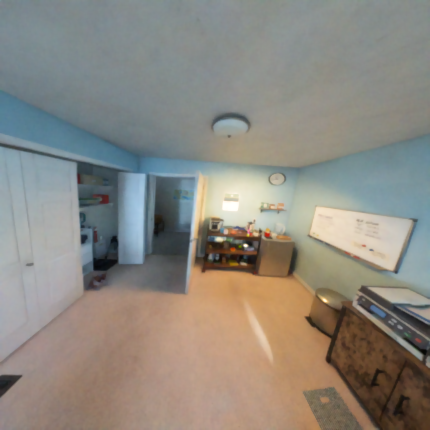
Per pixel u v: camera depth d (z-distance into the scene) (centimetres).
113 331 114.0
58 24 41.9
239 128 90.8
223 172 225.5
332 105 70.2
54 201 110.9
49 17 40.2
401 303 74.8
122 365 92.8
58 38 46.0
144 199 196.8
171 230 385.2
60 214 116.1
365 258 119.7
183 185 365.1
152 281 177.5
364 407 81.0
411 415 61.2
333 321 118.0
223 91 65.4
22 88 72.7
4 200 83.4
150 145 157.6
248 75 55.6
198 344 108.5
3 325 89.1
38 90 73.4
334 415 77.2
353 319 88.0
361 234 124.9
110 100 78.1
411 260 94.1
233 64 51.3
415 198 95.4
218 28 40.3
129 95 72.7
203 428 70.3
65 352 97.9
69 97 77.8
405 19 35.6
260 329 123.7
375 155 121.9
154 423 70.9
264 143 128.6
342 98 64.9
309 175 201.9
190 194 367.4
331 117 80.6
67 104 85.0
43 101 83.4
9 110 79.0
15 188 87.6
